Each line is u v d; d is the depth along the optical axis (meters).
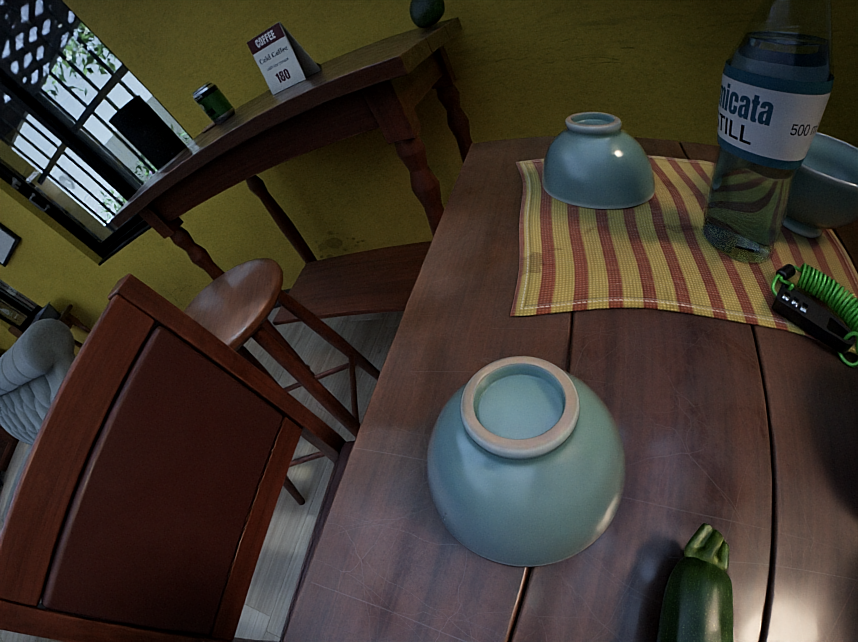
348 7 0.349
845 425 0.105
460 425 0.165
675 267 0.180
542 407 0.143
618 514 0.172
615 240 0.208
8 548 0.286
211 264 0.876
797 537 0.118
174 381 0.404
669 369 0.173
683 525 0.153
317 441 0.634
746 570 0.131
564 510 0.148
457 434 0.166
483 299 0.248
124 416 0.364
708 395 0.158
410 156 0.444
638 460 0.173
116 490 0.371
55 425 0.309
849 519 0.099
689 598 0.121
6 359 0.794
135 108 0.453
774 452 0.132
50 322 0.677
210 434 0.458
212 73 0.551
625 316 0.193
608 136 0.166
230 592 0.526
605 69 0.326
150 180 0.633
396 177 0.852
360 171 0.860
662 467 0.165
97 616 0.369
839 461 0.107
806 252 0.121
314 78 0.378
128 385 0.362
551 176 0.227
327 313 1.034
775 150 0.068
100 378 0.337
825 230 0.108
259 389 0.507
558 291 0.220
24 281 1.778
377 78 0.292
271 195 1.023
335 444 0.650
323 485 1.226
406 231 1.055
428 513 0.222
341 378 1.335
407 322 0.274
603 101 0.403
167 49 0.455
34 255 1.489
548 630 0.174
